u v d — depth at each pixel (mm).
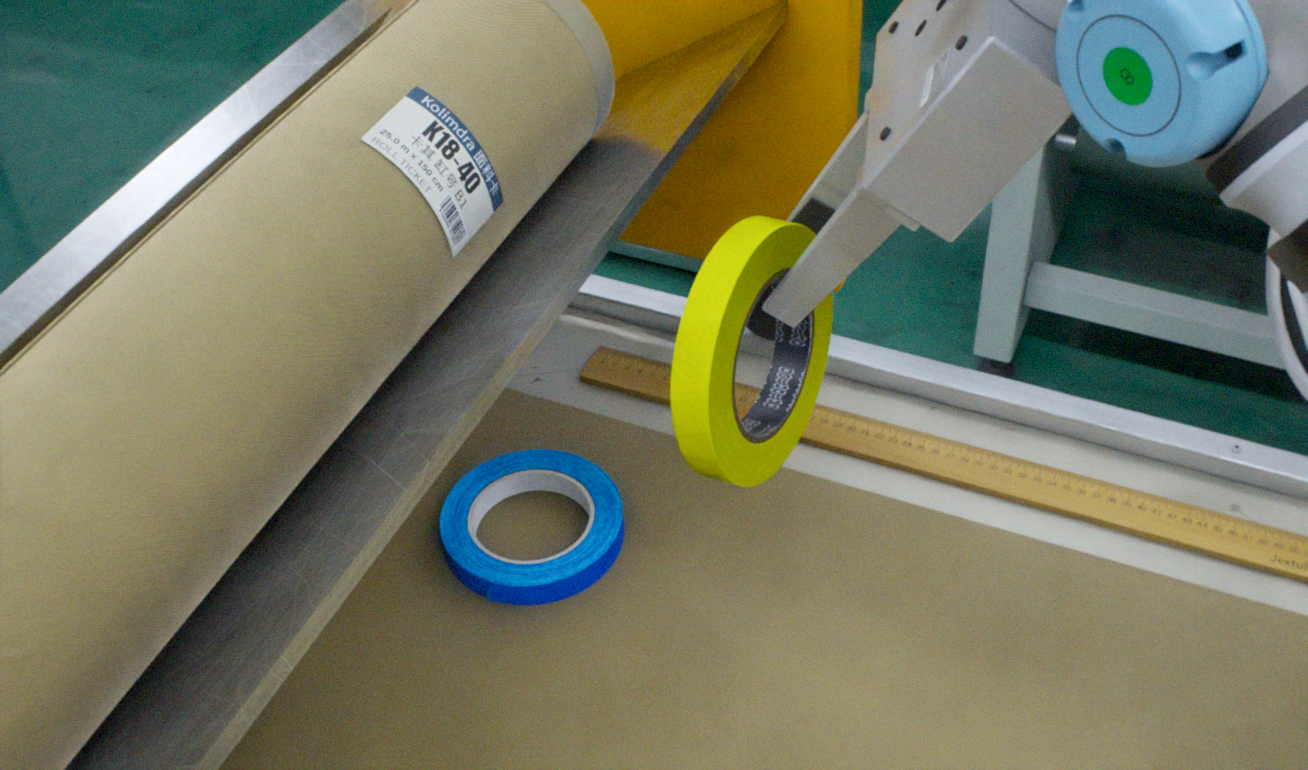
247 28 3279
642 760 796
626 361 1038
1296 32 387
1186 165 1815
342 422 641
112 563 518
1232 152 403
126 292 579
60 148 2949
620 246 2489
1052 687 812
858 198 599
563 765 796
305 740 818
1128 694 804
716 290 611
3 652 480
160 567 537
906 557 891
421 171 666
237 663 522
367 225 638
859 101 2868
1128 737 783
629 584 890
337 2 3341
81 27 3359
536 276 686
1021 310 2116
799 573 887
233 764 808
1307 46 386
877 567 887
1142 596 855
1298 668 806
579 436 989
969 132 534
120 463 529
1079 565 876
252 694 494
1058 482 924
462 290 741
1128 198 2577
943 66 539
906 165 549
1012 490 922
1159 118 401
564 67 756
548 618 874
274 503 606
